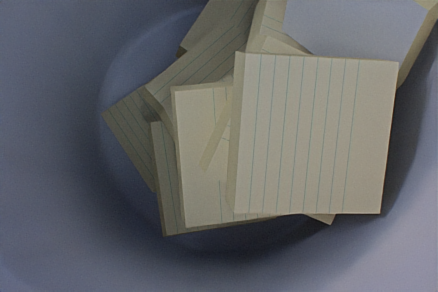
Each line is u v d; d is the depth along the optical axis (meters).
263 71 0.361
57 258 0.337
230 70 0.524
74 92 0.571
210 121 0.421
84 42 0.561
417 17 0.368
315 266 0.423
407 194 0.401
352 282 0.335
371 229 0.415
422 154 0.414
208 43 0.524
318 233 0.537
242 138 0.368
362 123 0.381
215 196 0.434
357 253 0.389
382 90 0.378
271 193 0.380
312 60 0.366
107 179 0.645
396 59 0.404
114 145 0.663
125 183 0.658
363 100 0.378
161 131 0.529
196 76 0.516
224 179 0.402
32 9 0.439
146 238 0.576
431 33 0.419
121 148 0.662
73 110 0.571
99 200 0.556
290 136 0.374
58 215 0.412
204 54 0.522
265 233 0.650
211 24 0.560
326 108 0.374
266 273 0.465
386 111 0.382
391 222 0.390
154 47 0.673
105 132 0.664
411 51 0.400
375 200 0.395
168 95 0.507
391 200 0.426
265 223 0.651
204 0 0.666
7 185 0.361
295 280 0.405
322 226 0.553
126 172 0.659
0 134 0.387
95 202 0.537
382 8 0.384
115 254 0.436
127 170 0.659
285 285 0.399
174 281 0.427
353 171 0.387
